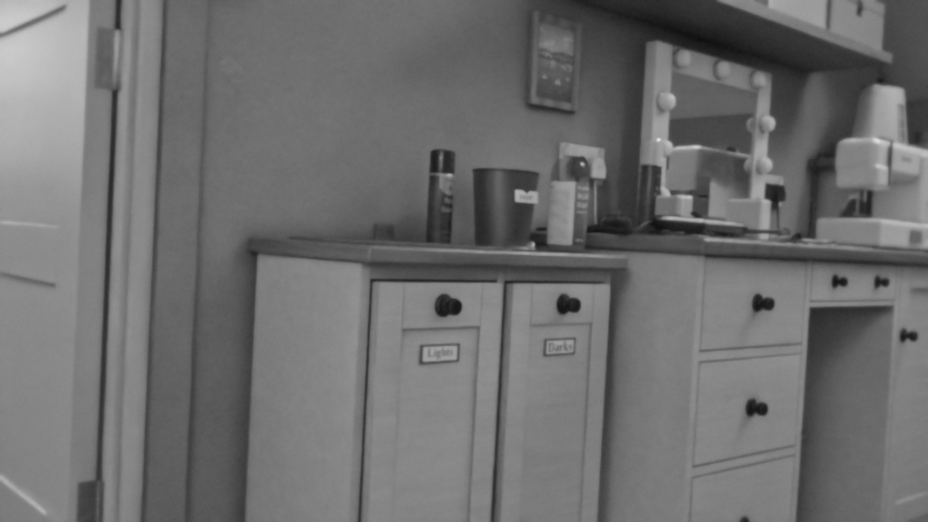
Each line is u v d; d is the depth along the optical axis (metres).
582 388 1.654
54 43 1.639
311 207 1.669
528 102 2.004
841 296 1.994
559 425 1.619
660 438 1.694
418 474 1.415
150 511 1.487
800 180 2.784
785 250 1.797
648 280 1.722
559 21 2.040
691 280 1.651
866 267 2.062
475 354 1.479
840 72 2.907
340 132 1.701
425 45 1.819
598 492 1.694
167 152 1.473
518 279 1.553
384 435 1.363
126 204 1.470
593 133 2.159
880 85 2.704
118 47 1.522
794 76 2.729
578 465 1.659
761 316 1.787
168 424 1.499
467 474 1.482
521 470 1.557
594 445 1.678
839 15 2.434
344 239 1.555
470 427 1.481
